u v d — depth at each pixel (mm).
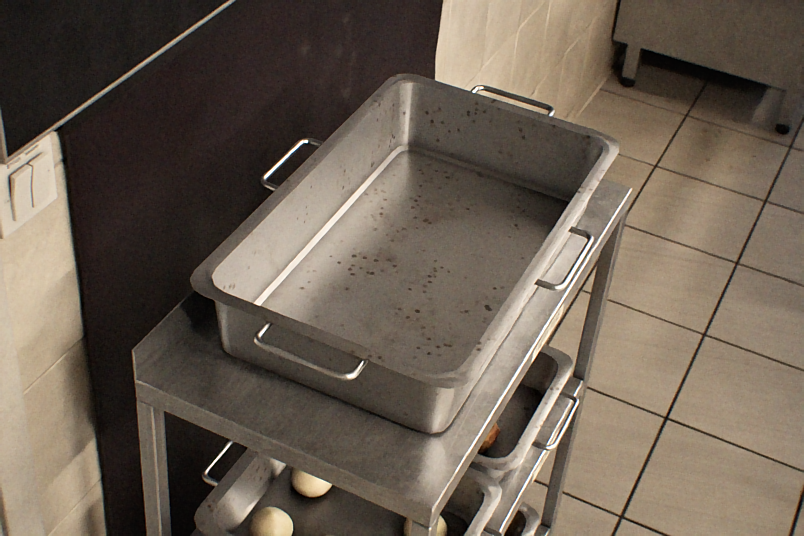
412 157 1695
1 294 1277
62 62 1226
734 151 3427
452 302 1464
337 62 1864
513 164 1658
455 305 1460
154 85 1419
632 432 2559
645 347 2767
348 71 1910
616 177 3284
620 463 2490
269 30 1628
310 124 1845
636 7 3475
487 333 1279
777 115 3595
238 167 1678
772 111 3611
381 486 1238
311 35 1747
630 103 3587
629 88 3654
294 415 1305
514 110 1624
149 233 1519
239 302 1288
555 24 2968
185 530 1928
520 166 1654
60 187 1333
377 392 1285
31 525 1487
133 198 1457
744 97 3662
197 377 1338
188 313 1385
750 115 3584
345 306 1444
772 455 2539
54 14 1190
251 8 1565
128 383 1596
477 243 1556
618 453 2511
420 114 1684
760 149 3445
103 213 1407
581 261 1390
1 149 1185
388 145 1677
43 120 1229
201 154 1570
